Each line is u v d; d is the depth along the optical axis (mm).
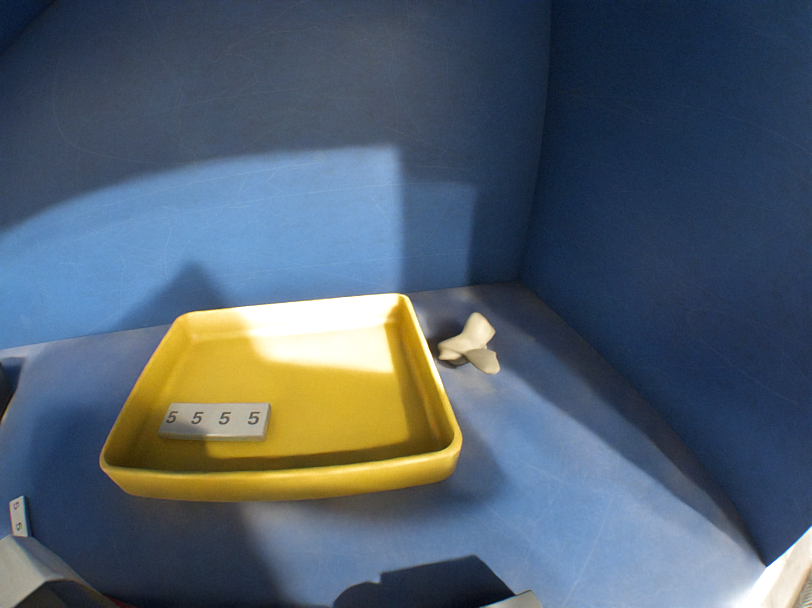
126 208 134
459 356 142
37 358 133
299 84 131
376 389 134
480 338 145
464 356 141
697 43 61
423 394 130
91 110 99
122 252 145
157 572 61
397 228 185
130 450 91
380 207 176
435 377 117
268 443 108
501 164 179
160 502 83
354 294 201
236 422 109
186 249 157
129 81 101
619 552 71
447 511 91
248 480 79
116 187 126
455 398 133
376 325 173
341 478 85
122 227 138
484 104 157
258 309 158
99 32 75
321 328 169
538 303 201
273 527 83
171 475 75
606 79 115
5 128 65
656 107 95
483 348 145
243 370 141
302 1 108
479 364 129
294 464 101
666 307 112
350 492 91
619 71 106
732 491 71
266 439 109
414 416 122
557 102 153
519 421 121
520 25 134
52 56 63
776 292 60
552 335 171
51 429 93
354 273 194
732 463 75
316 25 116
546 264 195
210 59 111
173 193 139
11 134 72
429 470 91
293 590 67
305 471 83
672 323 110
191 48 104
